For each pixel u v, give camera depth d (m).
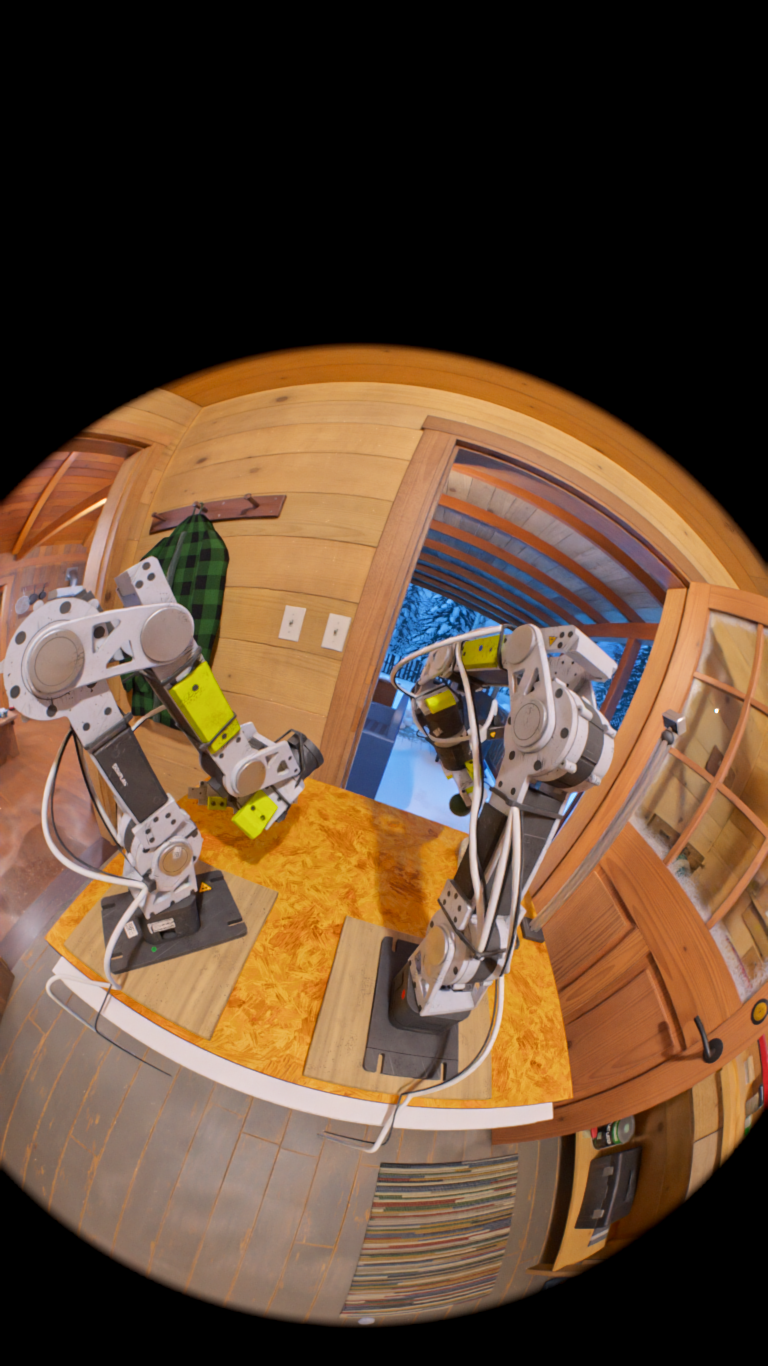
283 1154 0.587
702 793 0.703
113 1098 0.504
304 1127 0.691
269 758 0.403
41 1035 0.498
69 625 0.091
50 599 1.869
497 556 1.676
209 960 0.348
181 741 1.095
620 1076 0.423
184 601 0.672
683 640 0.421
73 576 1.940
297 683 0.898
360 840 0.669
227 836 0.559
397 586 0.661
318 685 0.892
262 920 0.425
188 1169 0.422
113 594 0.653
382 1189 0.522
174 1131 0.521
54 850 0.192
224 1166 0.484
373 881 0.579
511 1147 0.671
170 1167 0.398
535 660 0.197
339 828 0.682
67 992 0.699
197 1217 0.262
